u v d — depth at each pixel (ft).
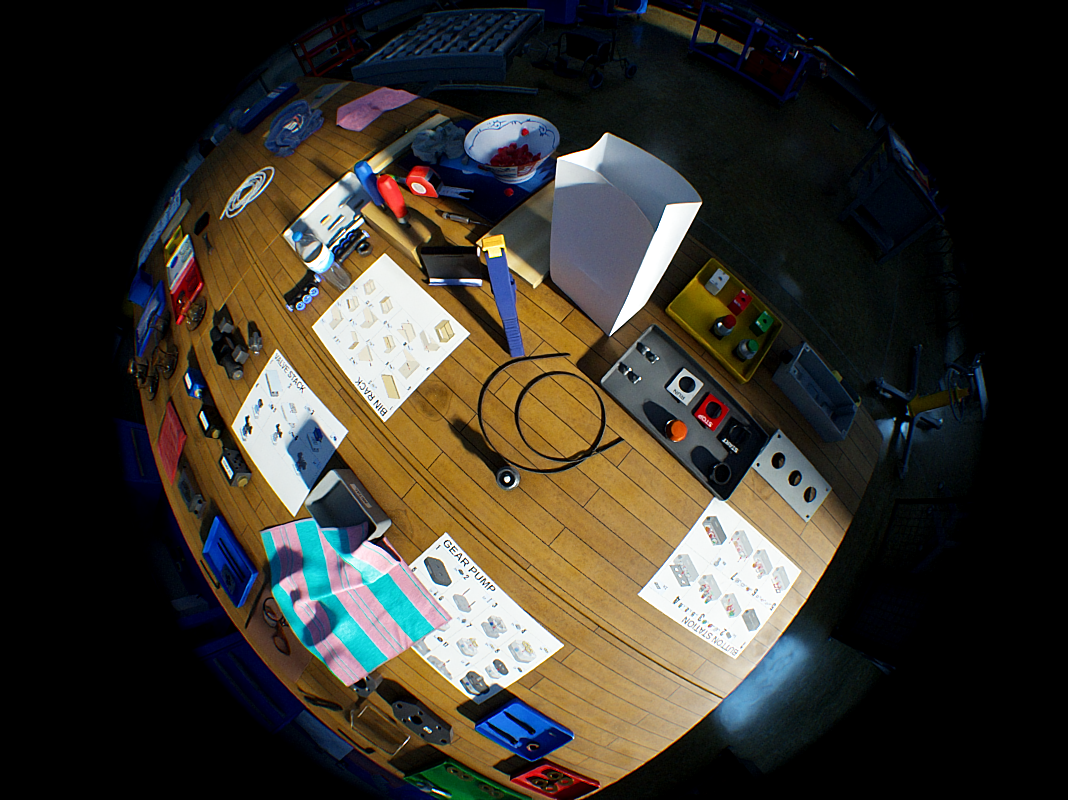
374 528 1.625
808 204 5.851
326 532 1.452
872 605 3.609
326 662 1.349
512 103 6.267
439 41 3.508
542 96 6.348
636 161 1.130
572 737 1.315
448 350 1.844
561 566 1.619
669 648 1.511
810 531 1.642
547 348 1.854
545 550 1.636
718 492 1.690
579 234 1.363
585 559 1.628
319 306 1.906
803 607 4.091
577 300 1.849
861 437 1.765
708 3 4.637
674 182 1.087
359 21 6.583
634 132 6.060
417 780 1.181
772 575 1.590
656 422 1.767
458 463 1.722
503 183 2.093
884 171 3.616
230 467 1.527
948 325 5.453
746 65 6.360
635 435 1.763
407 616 1.530
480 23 3.822
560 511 1.679
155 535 3.325
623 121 6.148
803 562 1.600
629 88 6.548
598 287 1.534
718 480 1.704
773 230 5.578
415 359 1.832
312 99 2.577
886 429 4.749
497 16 3.902
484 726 1.370
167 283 2.021
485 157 1.997
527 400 1.794
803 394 1.668
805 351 1.694
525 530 1.657
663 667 1.488
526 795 1.189
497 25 3.716
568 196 1.207
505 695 1.441
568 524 1.666
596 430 1.766
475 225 2.025
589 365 1.837
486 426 1.764
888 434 4.727
